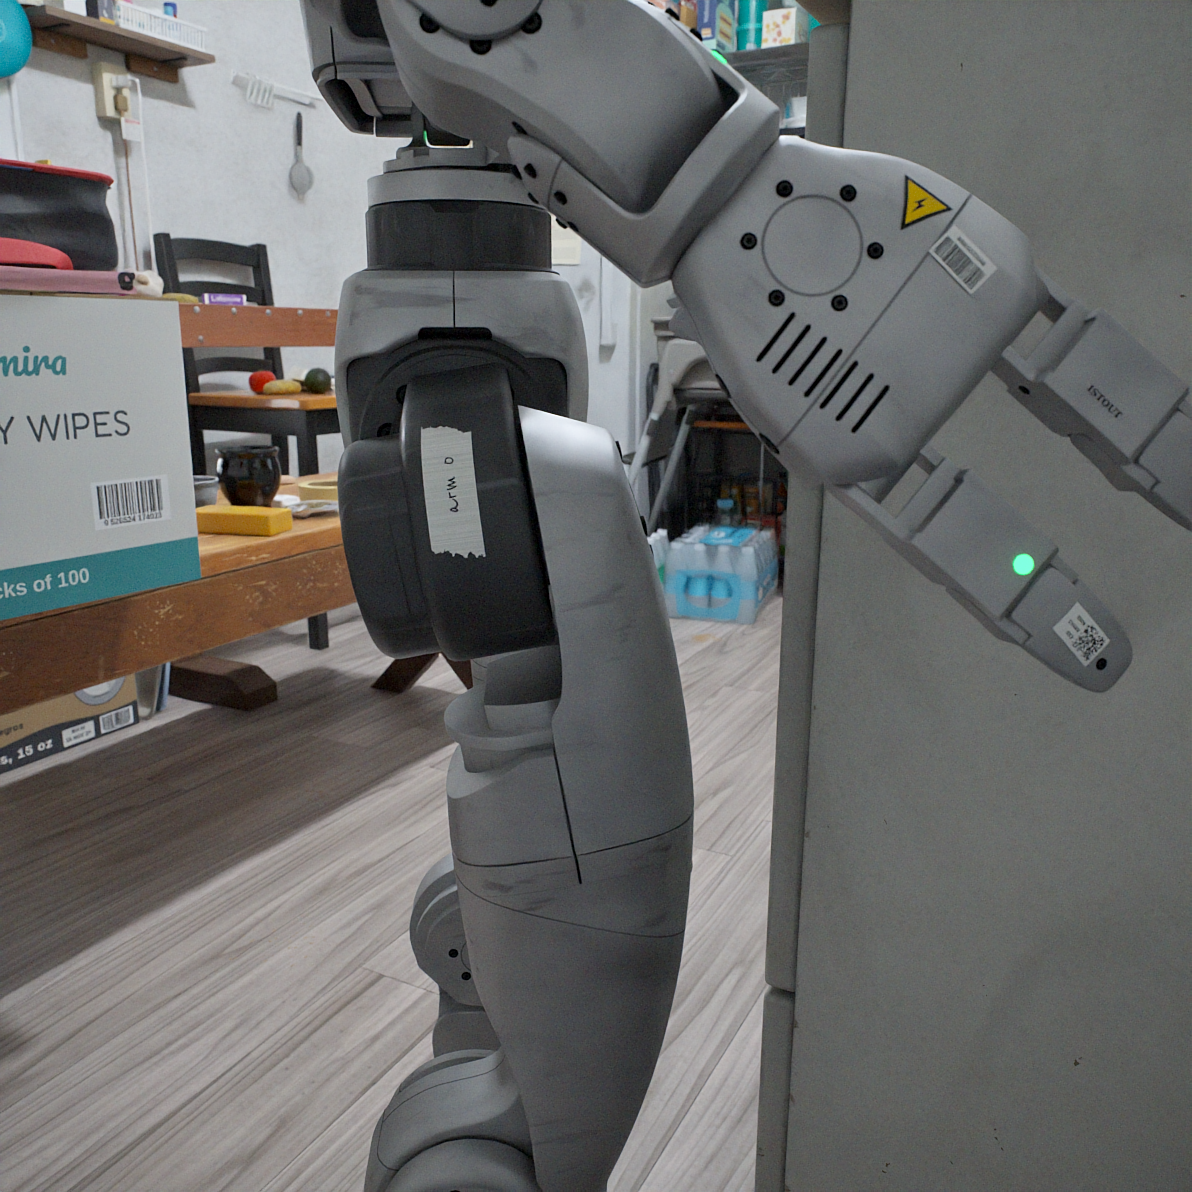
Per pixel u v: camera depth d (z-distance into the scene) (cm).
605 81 27.0
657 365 335.8
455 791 41.8
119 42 239.5
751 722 209.1
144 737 200.6
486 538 37.4
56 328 99.5
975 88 40.8
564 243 325.9
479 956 43.1
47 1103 104.3
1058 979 46.4
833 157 28.0
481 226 46.3
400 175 46.2
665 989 43.9
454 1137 46.6
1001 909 47.0
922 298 27.8
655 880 41.8
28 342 97.6
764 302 27.7
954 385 28.0
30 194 103.1
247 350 293.0
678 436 324.1
